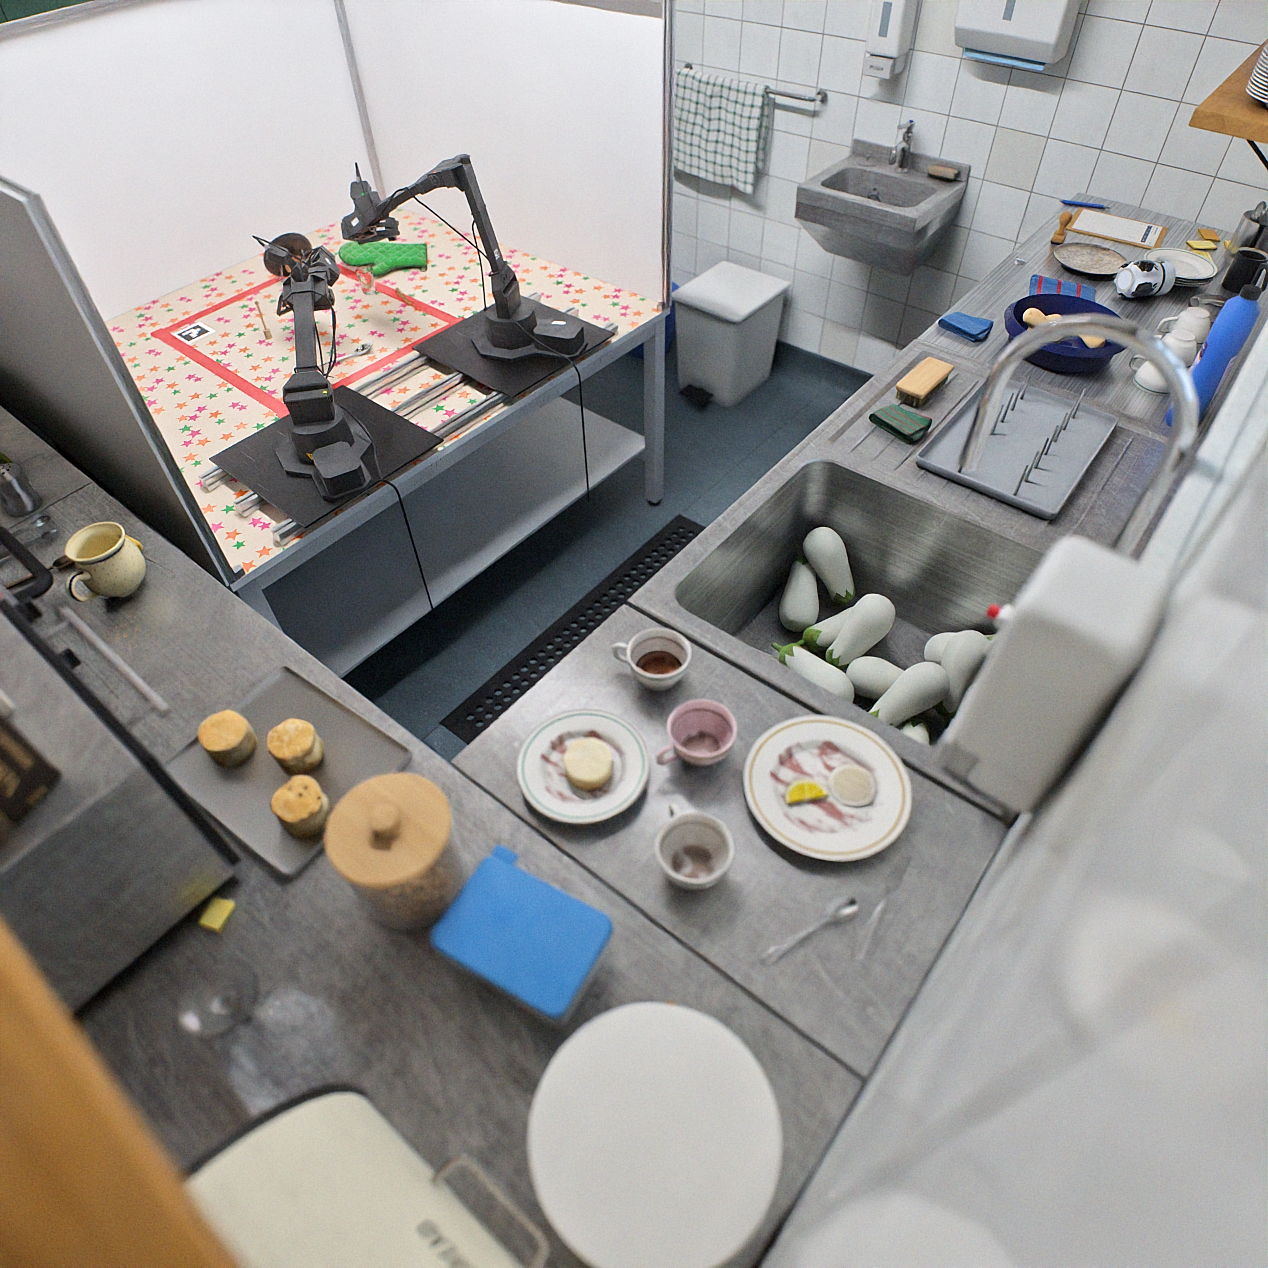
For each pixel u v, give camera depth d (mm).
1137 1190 124
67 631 1262
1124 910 237
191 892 928
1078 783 551
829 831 1004
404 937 934
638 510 2820
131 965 916
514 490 2539
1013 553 1362
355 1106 766
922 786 1048
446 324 2277
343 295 2413
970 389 1644
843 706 1131
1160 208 2208
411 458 1812
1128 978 194
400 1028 869
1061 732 636
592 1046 784
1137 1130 138
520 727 1124
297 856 999
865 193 2613
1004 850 886
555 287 2406
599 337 2136
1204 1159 110
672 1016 801
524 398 2027
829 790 1041
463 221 2666
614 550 2692
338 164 2681
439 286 2431
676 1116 742
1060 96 2200
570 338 2032
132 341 2277
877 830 991
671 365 3428
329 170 2667
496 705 2284
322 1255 609
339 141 2644
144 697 867
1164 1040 150
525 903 877
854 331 3068
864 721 1113
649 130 2008
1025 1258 150
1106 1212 130
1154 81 2043
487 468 2615
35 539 1389
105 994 895
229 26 2229
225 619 1270
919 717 1456
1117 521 1377
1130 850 277
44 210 1077
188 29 2155
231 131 2374
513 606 2537
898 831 986
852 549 1584
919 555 1490
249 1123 675
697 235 3253
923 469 1477
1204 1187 106
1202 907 172
